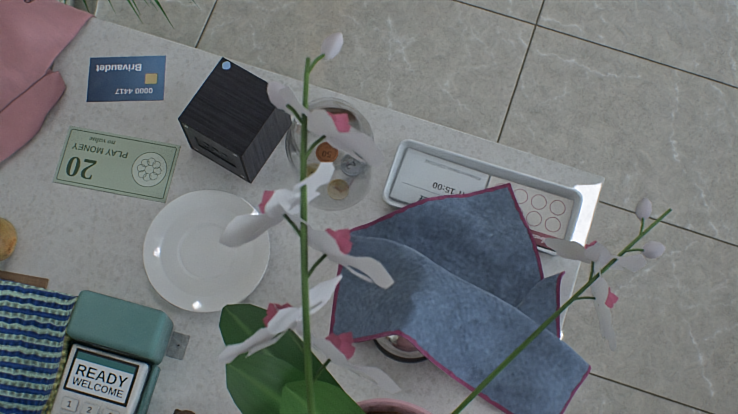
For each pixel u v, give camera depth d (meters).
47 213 1.105
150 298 1.075
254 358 0.831
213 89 1.062
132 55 1.163
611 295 0.771
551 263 1.084
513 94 1.976
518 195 1.099
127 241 1.095
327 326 1.065
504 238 1.072
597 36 2.013
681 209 1.902
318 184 0.538
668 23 2.022
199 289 1.070
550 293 1.056
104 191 1.112
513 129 1.953
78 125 1.137
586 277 1.863
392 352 1.034
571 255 0.772
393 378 1.048
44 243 1.095
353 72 1.992
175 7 2.040
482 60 1.999
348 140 0.525
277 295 1.076
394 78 1.988
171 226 1.090
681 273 1.864
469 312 1.038
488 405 1.039
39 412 1.007
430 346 1.017
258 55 2.005
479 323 1.041
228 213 1.095
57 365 1.025
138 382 1.014
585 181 1.112
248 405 0.821
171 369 1.052
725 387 1.799
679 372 1.808
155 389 1.046
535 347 1.044
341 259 0.526
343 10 2.035
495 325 1.046
